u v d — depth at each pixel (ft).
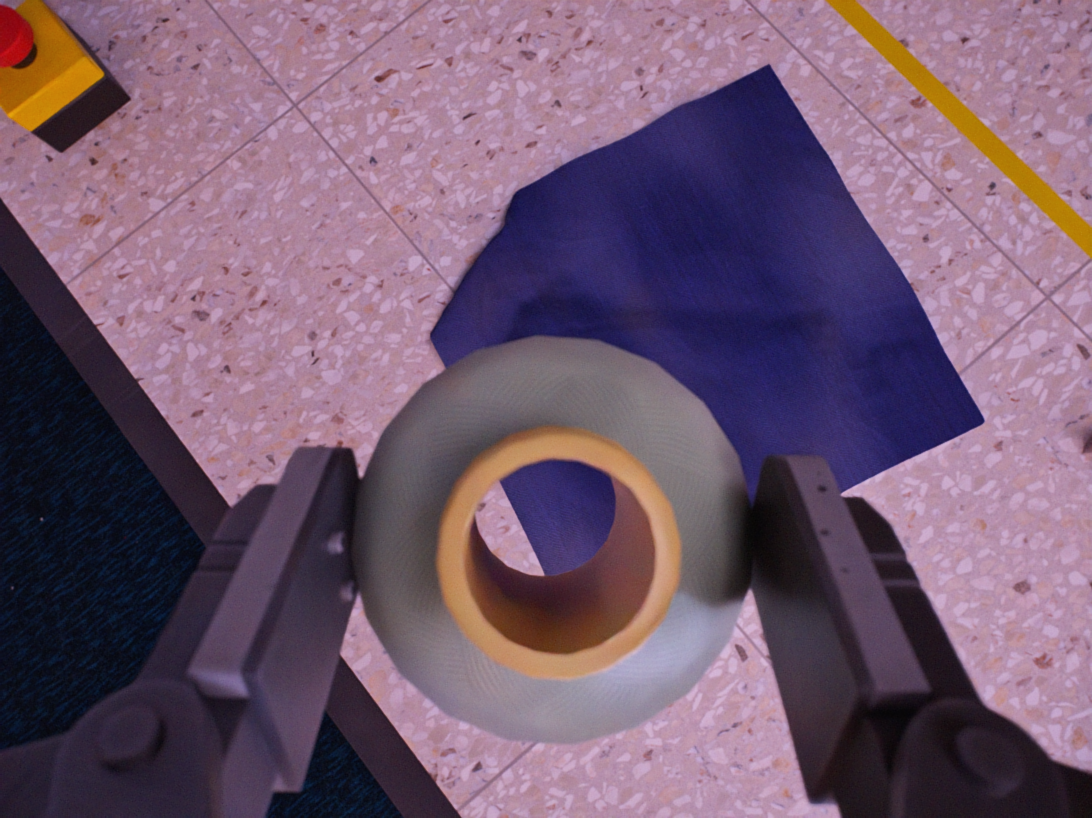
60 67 1.664
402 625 0.309
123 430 1.720
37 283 1.788
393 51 1.825
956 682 0.240
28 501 4.378
